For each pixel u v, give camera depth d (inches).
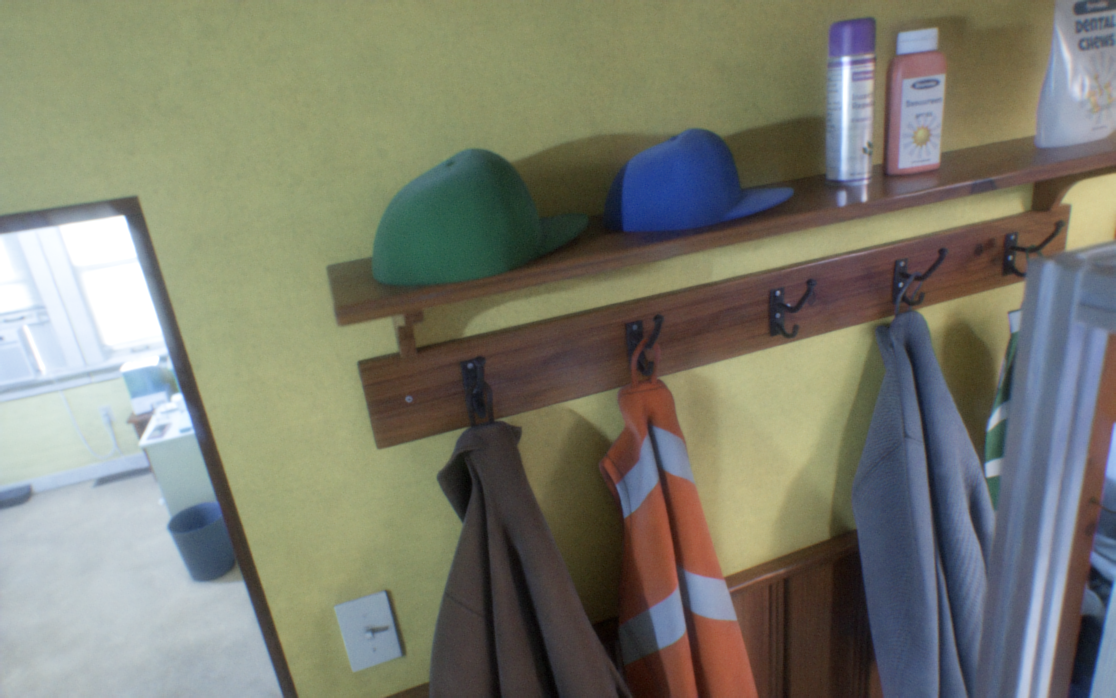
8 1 24.27
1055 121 35.73
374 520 34.62
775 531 43.99
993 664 24.77
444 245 24.19
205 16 26.23
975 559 39.80
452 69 29.69
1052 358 20.10
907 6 36.08
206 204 28.10
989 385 46.68
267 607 34.10
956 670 40.79
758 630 45.29
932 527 40.61
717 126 34.50
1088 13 35.01
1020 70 39.74
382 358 31.74
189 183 27.68
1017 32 38.88
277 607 34.28
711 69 33.53
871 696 51.51
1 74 24.77
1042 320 20.31
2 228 26.09
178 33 26.11
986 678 25.17
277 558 33.53
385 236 25.44
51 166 26.02
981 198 41.59
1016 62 39.48
